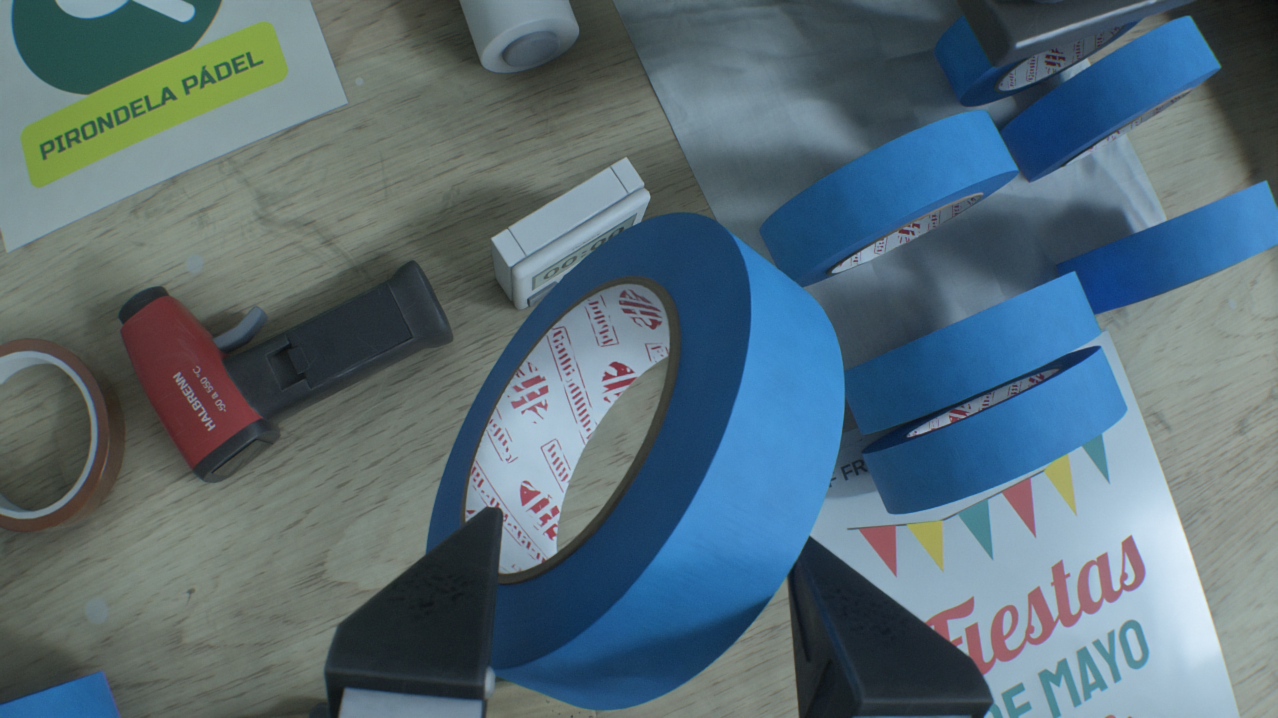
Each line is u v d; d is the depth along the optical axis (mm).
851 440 483
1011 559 482
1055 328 378
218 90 474
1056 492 491
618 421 472
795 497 191
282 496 447
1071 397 372
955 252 506
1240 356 520
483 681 151
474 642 159
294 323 461
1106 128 417
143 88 469
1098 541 489
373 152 479
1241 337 522
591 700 208
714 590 186
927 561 477
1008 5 324
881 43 520
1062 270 466
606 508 195
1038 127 444
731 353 192
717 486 180
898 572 474
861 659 167
